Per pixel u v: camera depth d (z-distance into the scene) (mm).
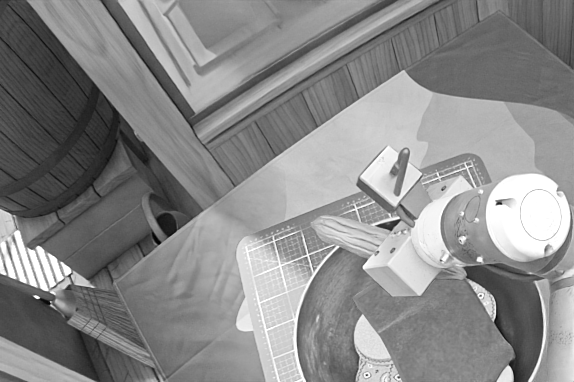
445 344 884
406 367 858
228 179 1330
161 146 1135
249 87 1197
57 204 1631
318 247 1032
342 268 896
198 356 967
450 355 878
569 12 1678
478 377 863
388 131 1120
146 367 1818
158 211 1949
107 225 1833
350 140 1115
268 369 954
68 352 1697
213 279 1017
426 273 578
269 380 947
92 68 911
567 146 1099
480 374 864
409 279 568
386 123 1127
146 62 991
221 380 951
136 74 981
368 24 1256
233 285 1012
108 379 1804
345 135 1119
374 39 1306
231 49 1256
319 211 1057
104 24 870
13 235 2013
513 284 911
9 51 1232
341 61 1293
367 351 900
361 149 1106
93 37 873
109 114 1682
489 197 463
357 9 1275
